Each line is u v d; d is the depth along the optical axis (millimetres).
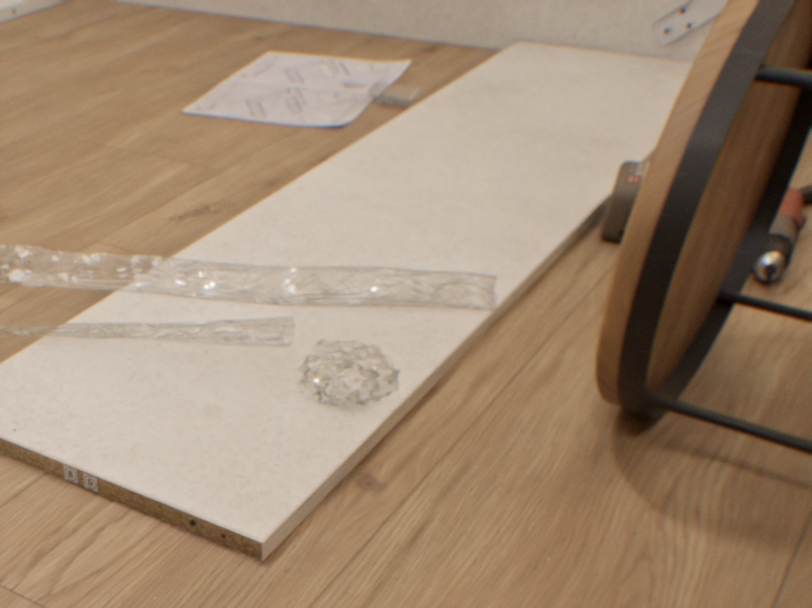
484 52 2026
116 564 876
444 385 1077
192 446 968
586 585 833
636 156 1501
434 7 2064
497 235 1307
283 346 1034
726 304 1081
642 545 868
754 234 1069
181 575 862
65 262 1264
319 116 1753
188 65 2033
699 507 904
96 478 941
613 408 1031
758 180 1009
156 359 1097
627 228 800
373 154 1548
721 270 1049
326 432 978
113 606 835
